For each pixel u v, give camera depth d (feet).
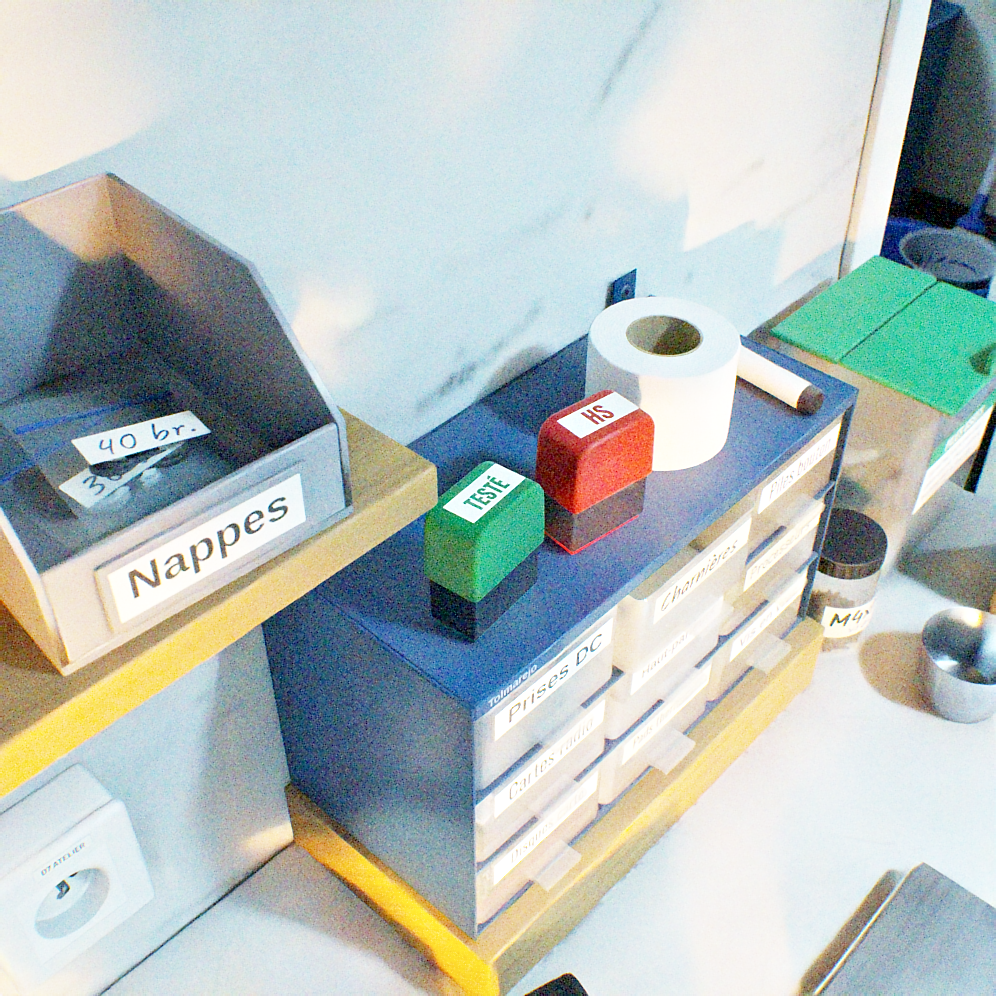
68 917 1.834
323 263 1.769
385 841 2.097
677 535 1.917
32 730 1.058
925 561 3.032
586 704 1.938
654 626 2.051
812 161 2.803
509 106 1.918
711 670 2.503
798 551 2.477
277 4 1.498
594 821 2.218
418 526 1.934
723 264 2.697
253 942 2.228
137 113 1.420
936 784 2.501
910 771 2.529
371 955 2.210
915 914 2.180
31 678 1.102
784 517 2.287
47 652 1.112
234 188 1.583
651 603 2.093
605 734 2.133
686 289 2.621
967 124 9.939
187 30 1.418
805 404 2.133
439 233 1.932
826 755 2.565
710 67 2.301
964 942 2.132
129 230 1.379
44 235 1.348
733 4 2.263
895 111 2.945
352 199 1.754
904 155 9.761
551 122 2.016
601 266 2.329
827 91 2.705
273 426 1.315
